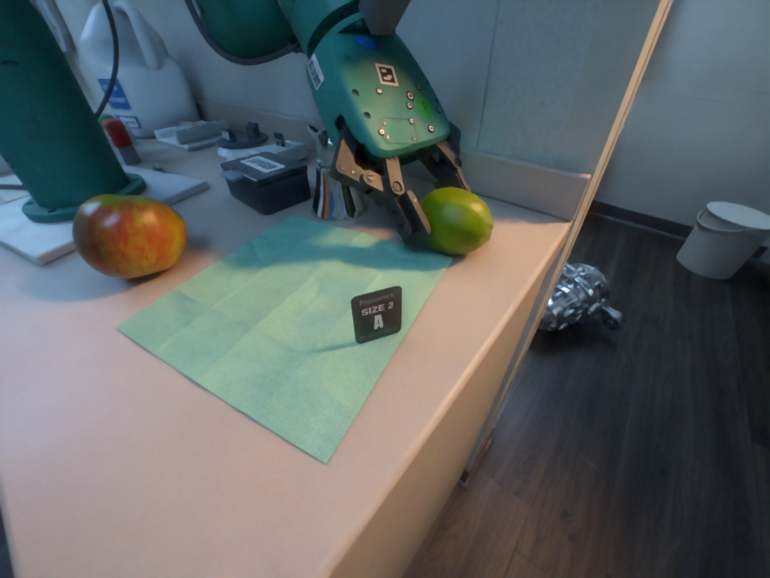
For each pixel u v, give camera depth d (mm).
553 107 292
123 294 234
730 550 727
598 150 286
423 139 248
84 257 213
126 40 553
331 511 126
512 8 270
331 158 296
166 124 623
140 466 138
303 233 302
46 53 262
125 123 561
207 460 141
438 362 186
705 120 1597
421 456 160
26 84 255
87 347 193
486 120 338
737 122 1523
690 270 1665
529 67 287
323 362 184
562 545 752
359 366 182
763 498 813
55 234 289
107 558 111
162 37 669
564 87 278
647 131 1779
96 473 135
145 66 569
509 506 824
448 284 243
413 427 155
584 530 775
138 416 157
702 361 1188
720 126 1571
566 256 464
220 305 223
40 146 279
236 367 181
